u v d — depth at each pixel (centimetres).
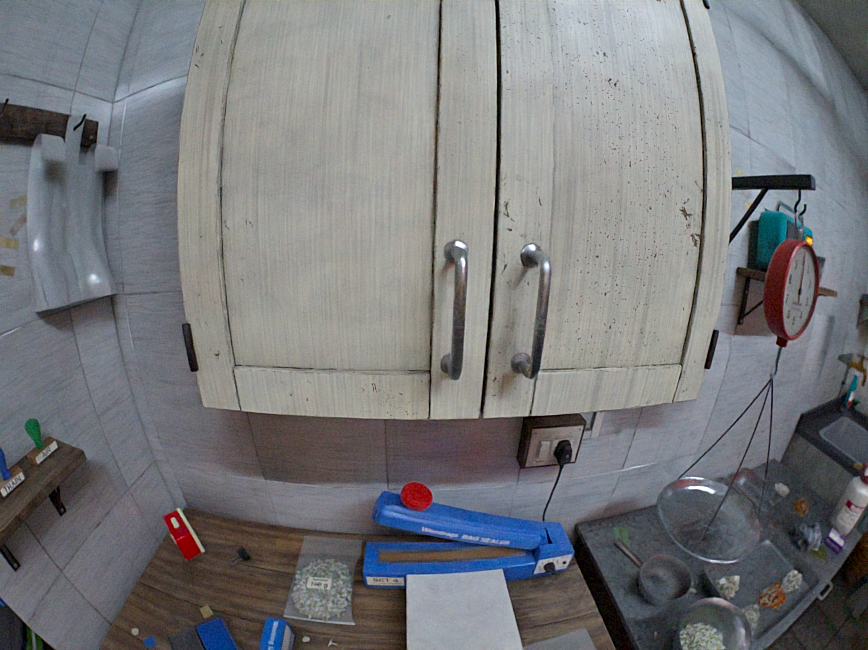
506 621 43.9
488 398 31.1
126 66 38.4
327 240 26.8
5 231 21.8
